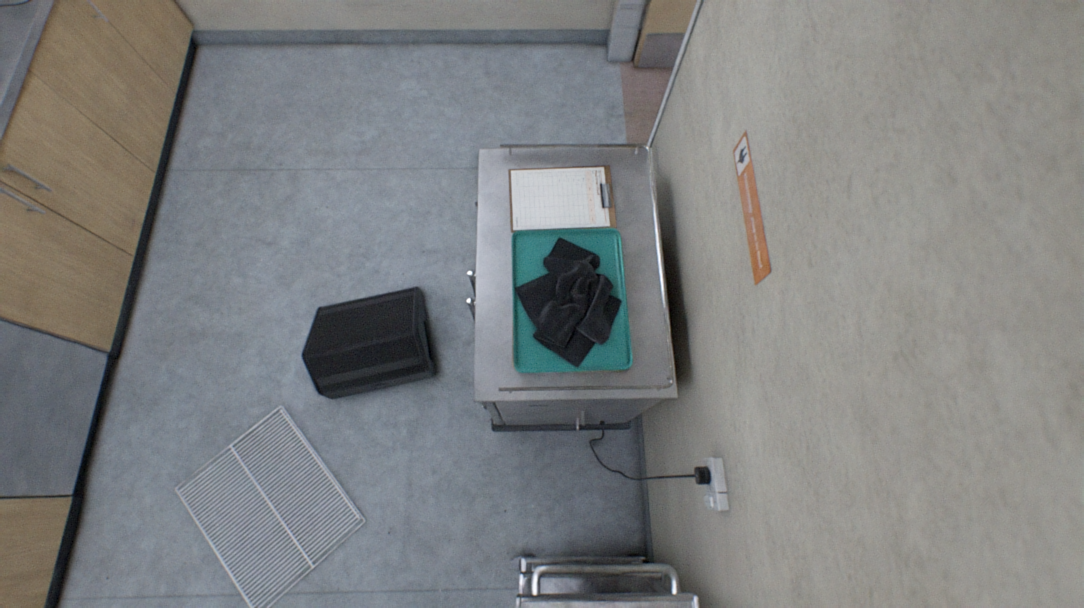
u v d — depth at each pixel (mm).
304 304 2540
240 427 2346
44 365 2012
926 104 637
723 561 1333
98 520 2212
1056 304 483
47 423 2021
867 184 749
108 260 2303
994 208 546
